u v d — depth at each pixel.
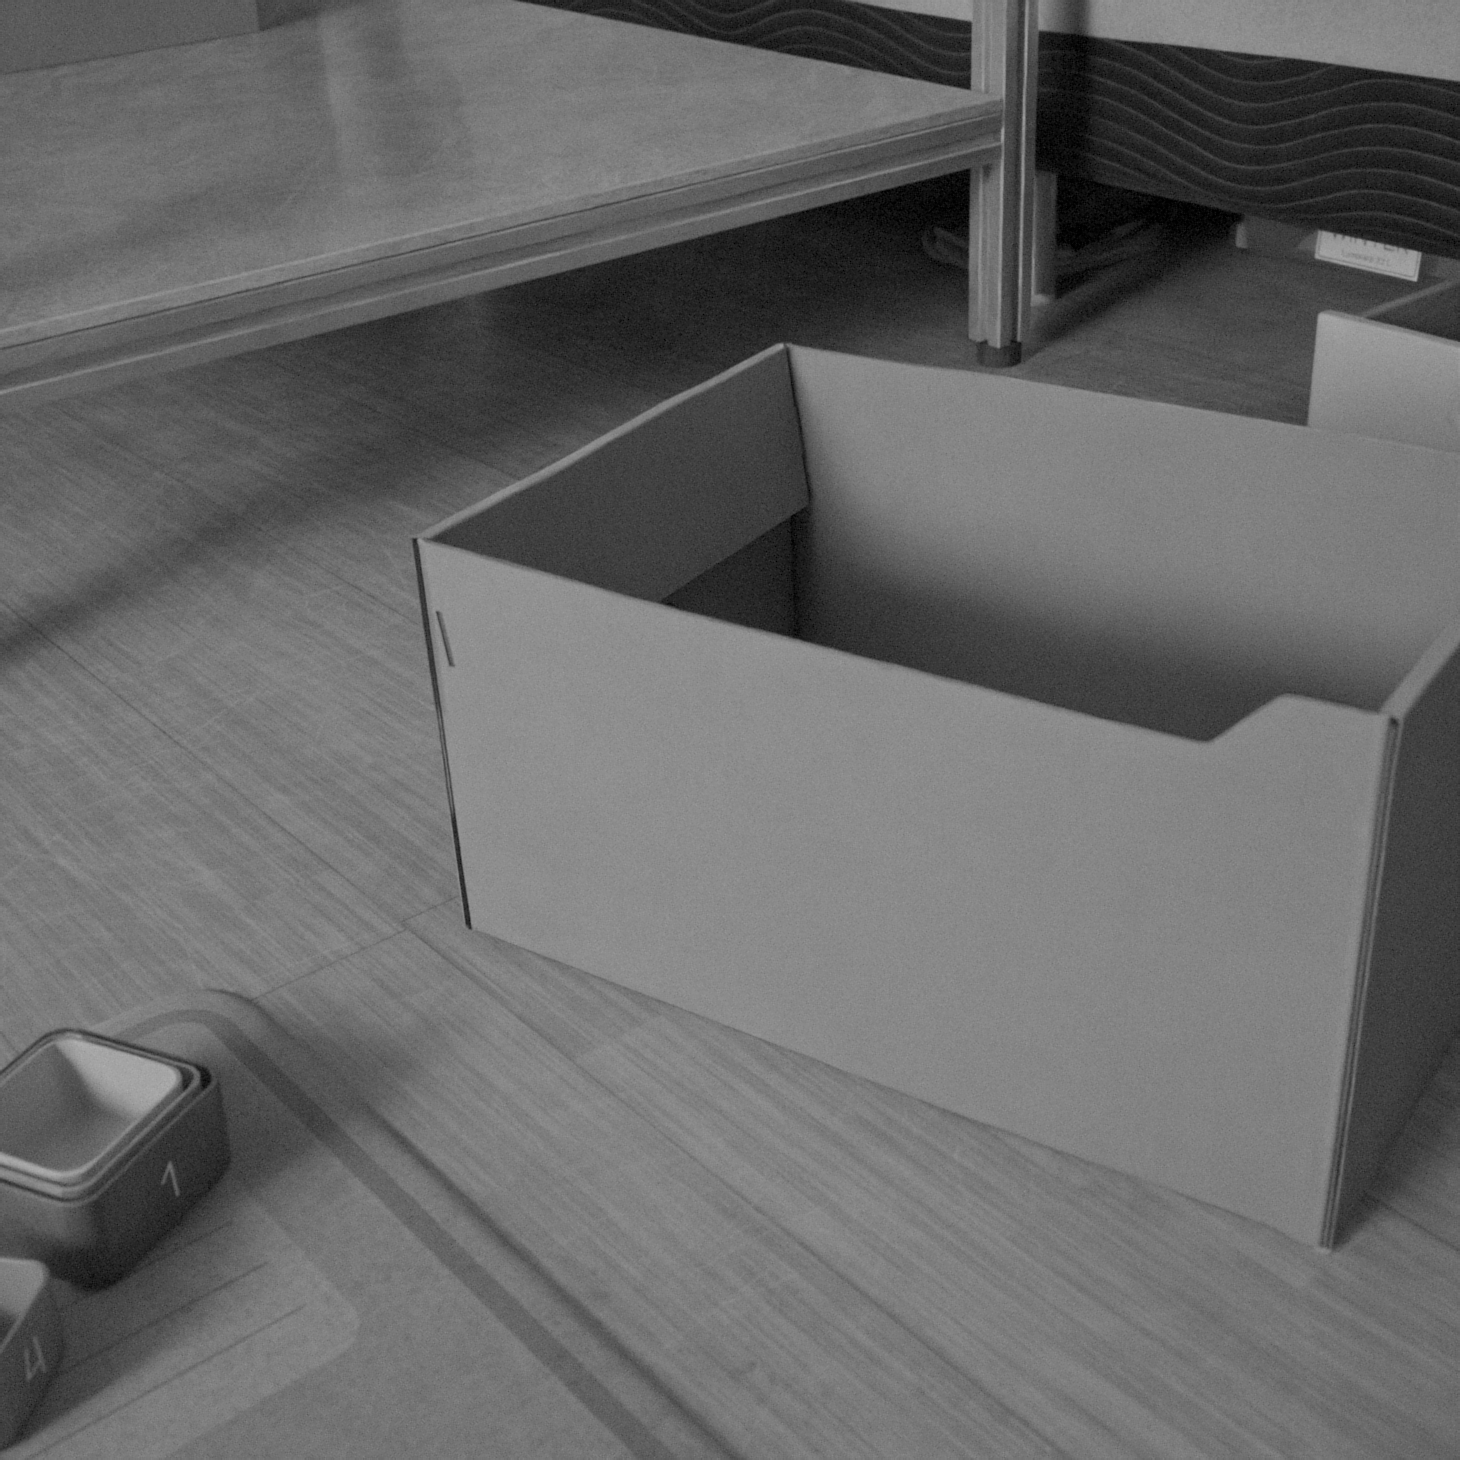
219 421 1.716
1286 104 1.565
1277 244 2.023
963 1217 0.834
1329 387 1.492
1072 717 0.753
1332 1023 0.753
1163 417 1.032
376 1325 0.790
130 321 1.243
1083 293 1.913
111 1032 0.966
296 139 1.605
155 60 1.931
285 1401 0.759
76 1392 0.768
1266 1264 0.802
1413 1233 0.813
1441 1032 0.886
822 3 1.929
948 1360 0.767
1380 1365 0.755
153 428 1.708
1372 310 1.494
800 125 1.564
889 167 1.582
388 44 1.947
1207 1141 0.816
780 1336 0.781
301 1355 0.779
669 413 1.058
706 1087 0.915
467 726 0.962
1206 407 1.635
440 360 1.829
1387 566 0.997
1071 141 1.747
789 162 1.513
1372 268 1.848
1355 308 1.836
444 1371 0.768
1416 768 0.719
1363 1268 0.798
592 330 1.885
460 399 1.736
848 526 1.171
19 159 1.589
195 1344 0.786
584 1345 0.778
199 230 1.375
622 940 0.966
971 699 0.777
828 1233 0.829
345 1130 0.894
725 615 1.160
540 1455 0.731
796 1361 0.770
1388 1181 0.840
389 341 1.885
